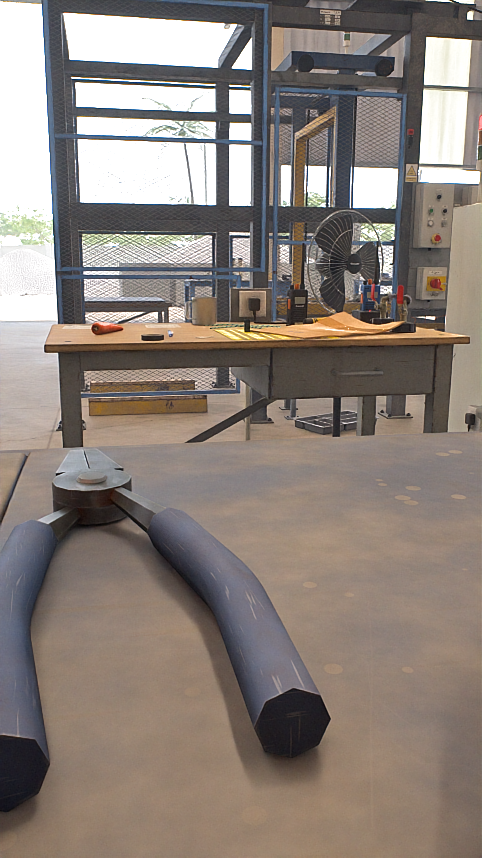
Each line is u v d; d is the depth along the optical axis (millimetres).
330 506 240
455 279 2677
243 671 126
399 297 1962
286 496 250
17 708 110
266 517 229
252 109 4197
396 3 4217
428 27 4240
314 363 1843
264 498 248
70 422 1738
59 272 4148
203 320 2201
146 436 4182
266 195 4269
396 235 4438
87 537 212
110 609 167
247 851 98
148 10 3945
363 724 126
